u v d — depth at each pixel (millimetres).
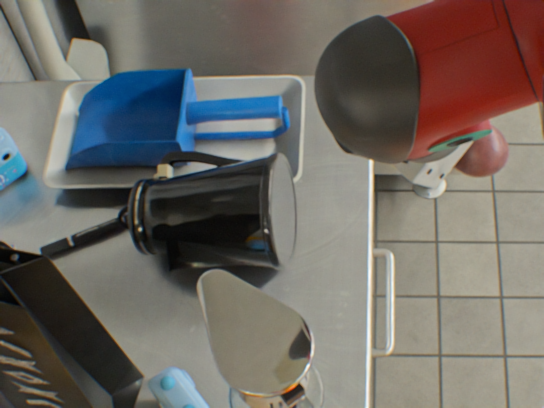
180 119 1173
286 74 1784
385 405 1922
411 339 2002
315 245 1150
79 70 1644
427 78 512
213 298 752
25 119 1317
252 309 743
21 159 1235
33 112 1323
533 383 1915
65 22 1738
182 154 1135
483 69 503
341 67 524
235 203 1038
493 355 1961
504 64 498
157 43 1724
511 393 1908
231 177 1058
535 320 1998
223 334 733
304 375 712
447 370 1953
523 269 2072
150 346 1092
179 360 1078
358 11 1611
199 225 1058
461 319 2017
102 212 1209
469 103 517
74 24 1792
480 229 2143
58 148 1252
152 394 1056
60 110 1280
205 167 1230
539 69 494
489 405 1898
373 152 547
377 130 527
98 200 1221
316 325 1088
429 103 518
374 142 535
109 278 1151
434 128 533
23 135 1300
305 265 1135
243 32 1682
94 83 1304
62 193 1234
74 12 1790
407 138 532
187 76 1214
